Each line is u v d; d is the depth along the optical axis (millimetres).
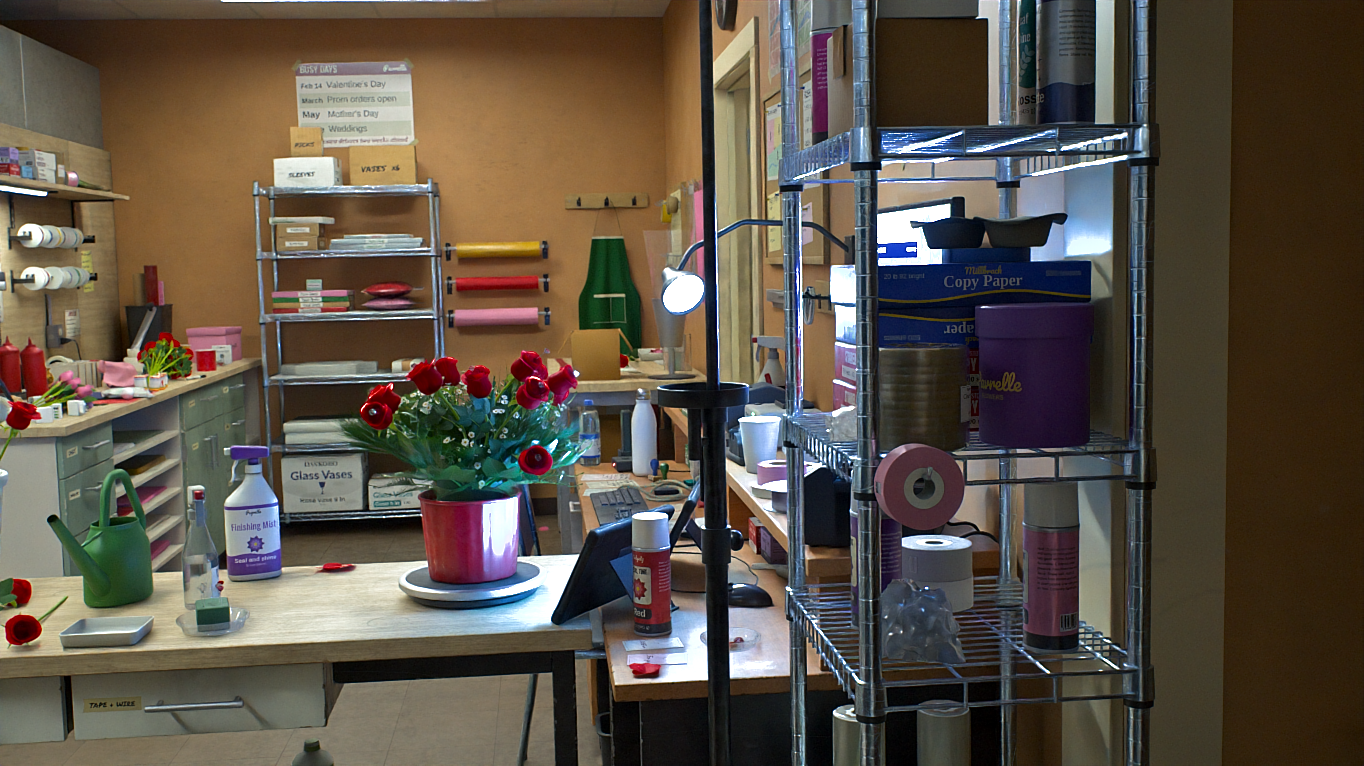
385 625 2379
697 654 2162
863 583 1483
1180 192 1632
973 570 2068
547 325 7387
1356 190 1667
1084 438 1534
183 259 7163
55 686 2287
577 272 7378
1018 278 1653
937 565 1764
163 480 5651
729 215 5320
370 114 7193
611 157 7342
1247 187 1653
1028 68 1576
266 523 2745
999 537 1953
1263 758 1722
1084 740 1778
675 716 2052
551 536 6898
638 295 7377
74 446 4313
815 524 2042
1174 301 1644
